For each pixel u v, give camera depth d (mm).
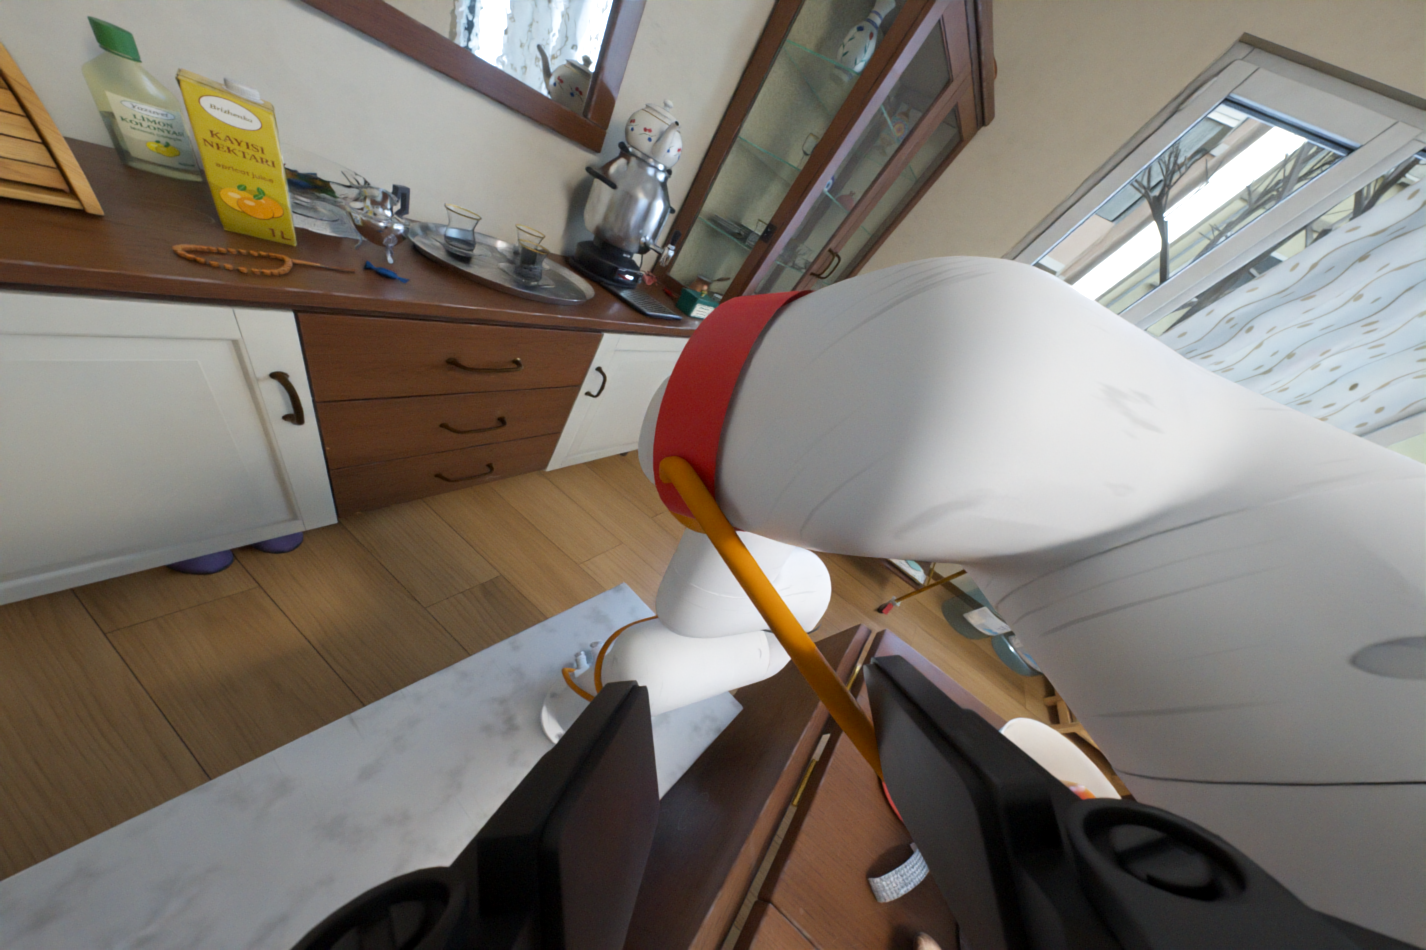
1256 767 55
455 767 420
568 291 961
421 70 721
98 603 753
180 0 535
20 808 568
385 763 400
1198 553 66
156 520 673
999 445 52
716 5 921
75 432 513
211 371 551
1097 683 74
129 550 691
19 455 498
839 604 1718
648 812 66
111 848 302
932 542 66
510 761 443
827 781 434
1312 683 53
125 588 784
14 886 276
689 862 412
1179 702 63
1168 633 65
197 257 478
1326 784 50
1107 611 73
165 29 545
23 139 440
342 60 658
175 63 570
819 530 69
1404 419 1243
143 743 656
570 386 1084
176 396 548
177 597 807
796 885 351
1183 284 1345
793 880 353
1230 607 61
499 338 802
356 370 674
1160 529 70
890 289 65
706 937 321
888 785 71
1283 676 55
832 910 349
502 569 1160
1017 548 74
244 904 309
